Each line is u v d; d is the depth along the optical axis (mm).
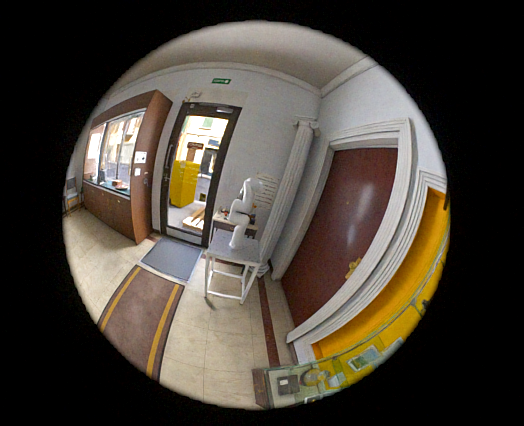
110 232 1091
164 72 645
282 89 1169
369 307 382
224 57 685
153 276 1036
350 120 727
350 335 373
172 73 740
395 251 318
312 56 446
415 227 225
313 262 1181
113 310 313
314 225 1349
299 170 1355
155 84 752
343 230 899
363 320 364
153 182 1486
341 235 909
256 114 1325
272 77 1066
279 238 1991
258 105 1271
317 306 866
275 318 1101
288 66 787
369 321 319
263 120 1366
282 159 1586
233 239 1055
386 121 319
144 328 432
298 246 1551
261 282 1639
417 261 190
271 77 1066
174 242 1780
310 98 1228
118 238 1136
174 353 383
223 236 1193
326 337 531
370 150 642
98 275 433
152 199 1577
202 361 428
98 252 645
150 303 717
